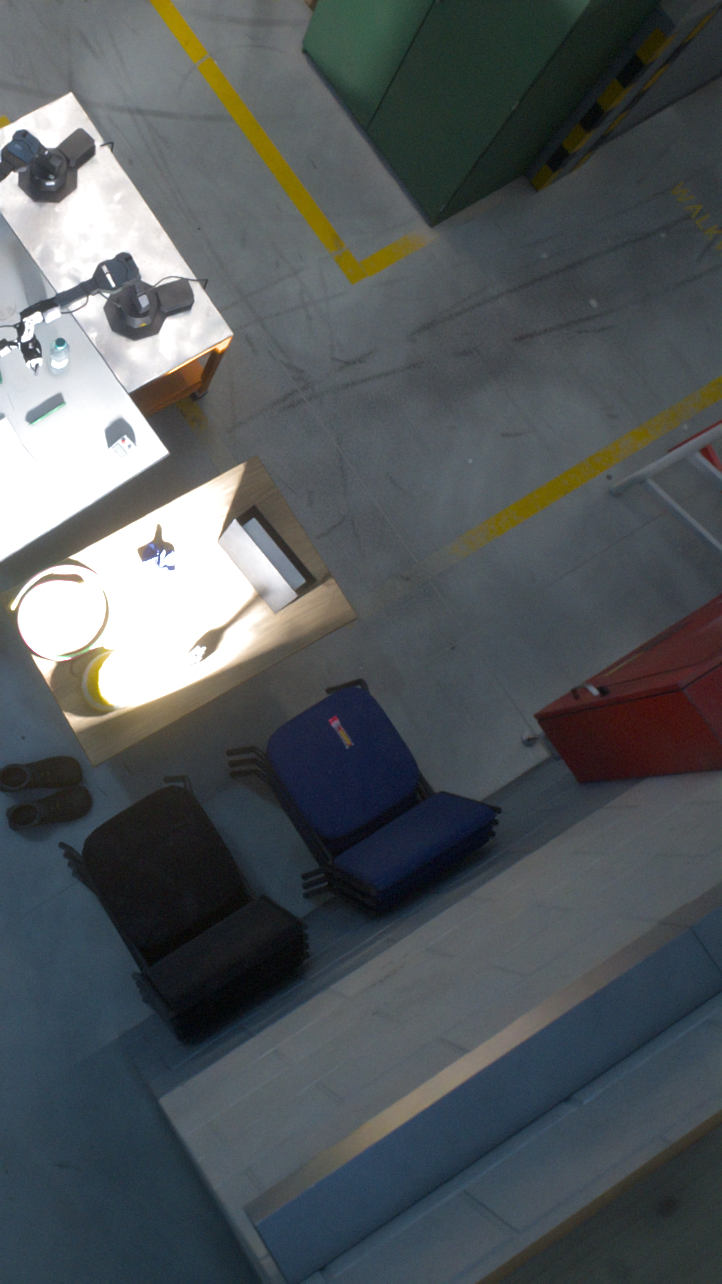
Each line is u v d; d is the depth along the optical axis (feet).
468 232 17.324
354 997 10.712
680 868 9.014
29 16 18.106
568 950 8.757
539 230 17.335
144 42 18.012
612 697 11.744
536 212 17.400
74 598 13.661
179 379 16.037
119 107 17.763
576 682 15.855
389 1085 8.325
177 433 16.618
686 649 11.805
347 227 17.335
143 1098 14.681
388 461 16.537
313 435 16.618
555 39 13.281
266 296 17.087
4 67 17.907
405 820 13.187
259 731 15.695
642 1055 6.629
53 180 14.780
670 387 16.797
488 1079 6.680
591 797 12.469
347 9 16.334
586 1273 5.343
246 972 11.970
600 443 16.607
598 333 16.977
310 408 16.706
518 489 16.453
